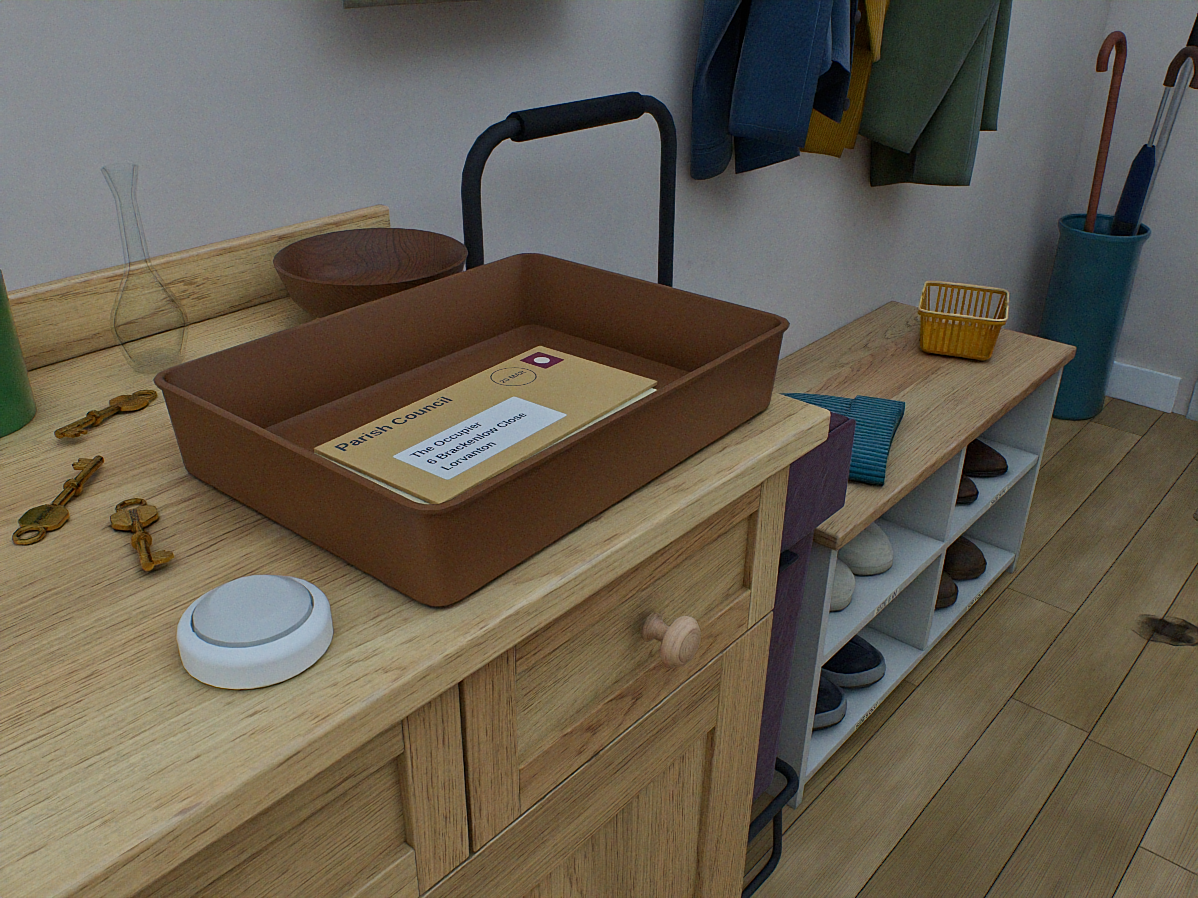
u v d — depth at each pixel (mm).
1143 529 2120
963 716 1620
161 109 814
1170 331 2565
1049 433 2510
